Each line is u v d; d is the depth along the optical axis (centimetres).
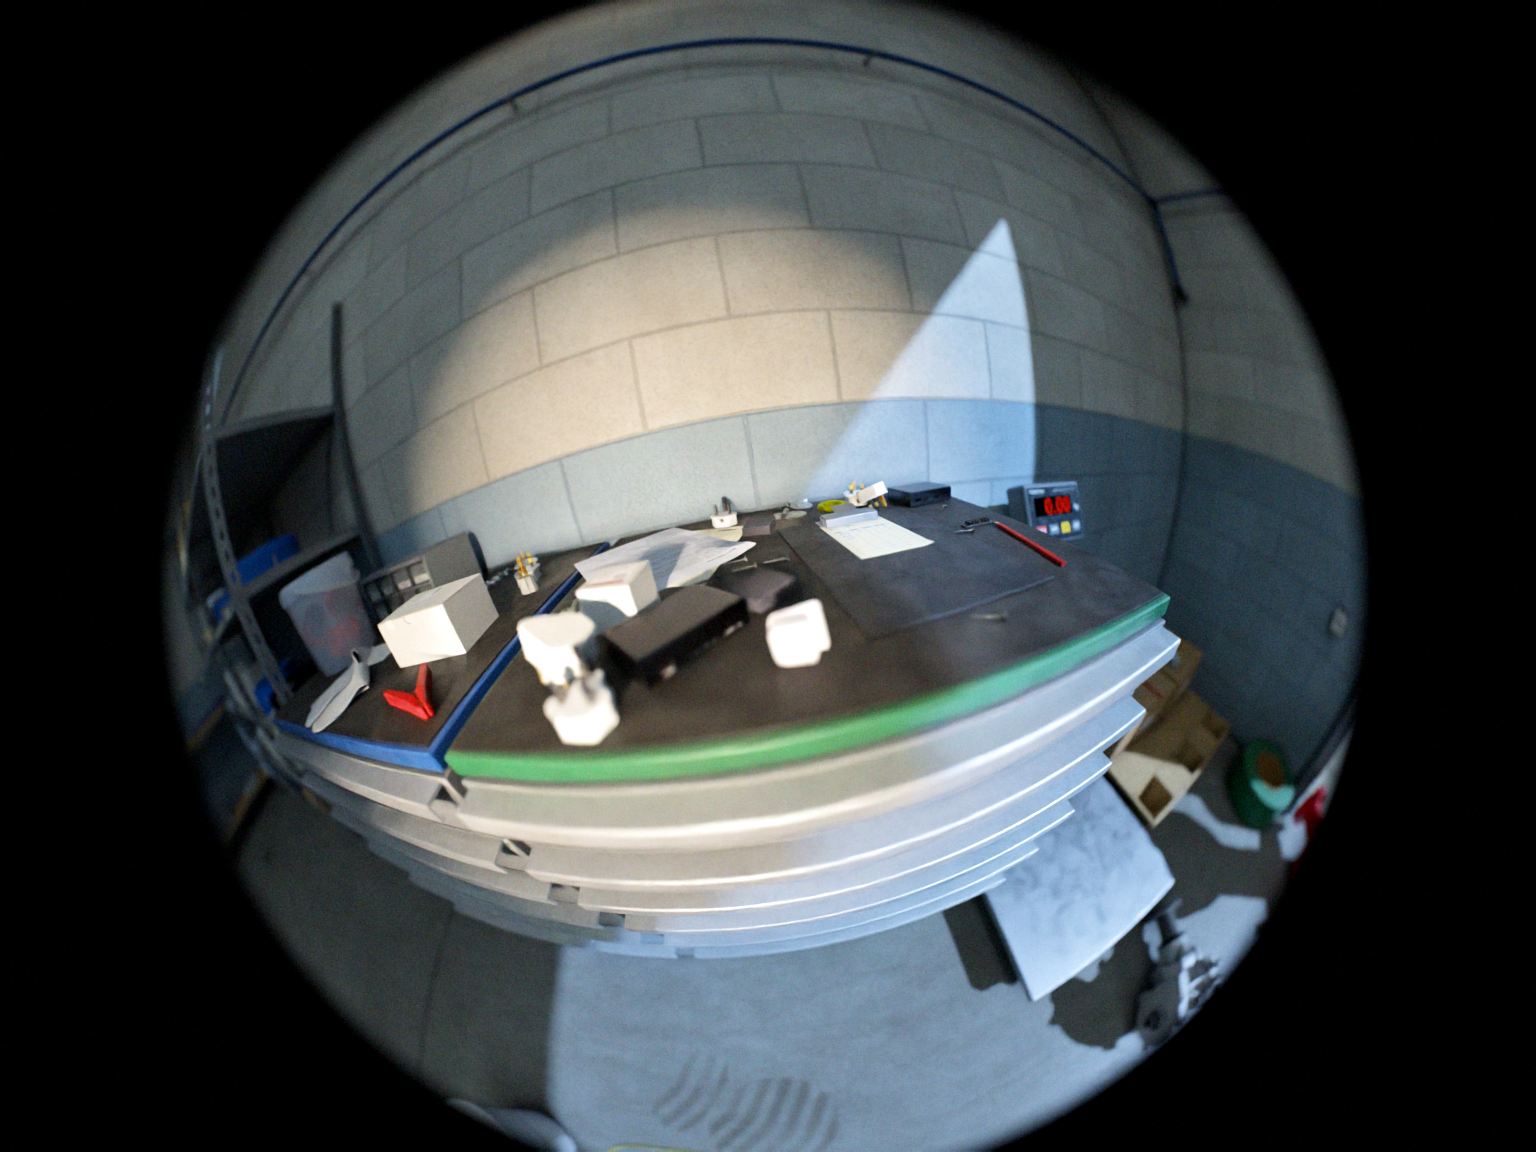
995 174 35.4
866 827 23.4
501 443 57.8
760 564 42.7
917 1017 34.6
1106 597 22.9
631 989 47.9
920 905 37.3
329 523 52.2
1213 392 45.1
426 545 63.3
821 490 70.8
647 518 69.2
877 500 64.8
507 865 25.9
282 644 62.1
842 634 26.7
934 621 26.0
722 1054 31.5
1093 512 80.2
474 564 61.9
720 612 27.5
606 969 52.6
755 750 18.6
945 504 54.5
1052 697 19.5
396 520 58.8
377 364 40.4
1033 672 19.4
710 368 58.3
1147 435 69.7
